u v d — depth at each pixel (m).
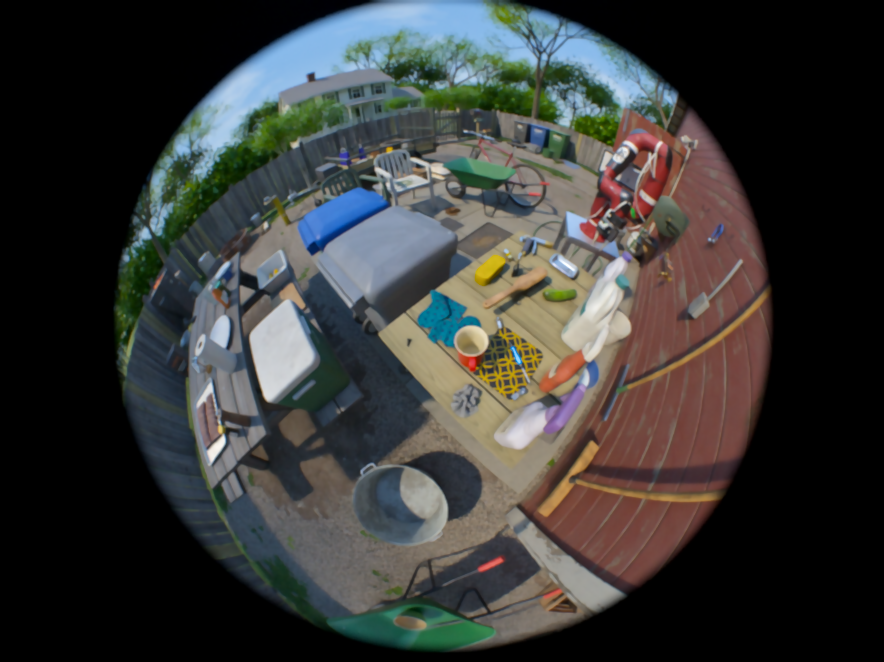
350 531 0.808
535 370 0.592
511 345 0.624
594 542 0.265
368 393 1.350
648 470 0.339
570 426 1.156
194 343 0.725
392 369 1.429
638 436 0.535
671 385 0.508
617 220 0.610
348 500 0.946
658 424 0.456
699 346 0.404
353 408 1.291
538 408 0.382
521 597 0.409
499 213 2.418
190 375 0.601
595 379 1.112
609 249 0.929
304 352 0.667
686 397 0.368
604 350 1.423
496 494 0.980
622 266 0.515
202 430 0.426
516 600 0.394
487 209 2.469
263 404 0.714
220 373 0.633
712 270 0.392
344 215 0.947
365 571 0.610
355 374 1.420
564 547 0.344
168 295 0.940
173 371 0.973
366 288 0.677
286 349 0.674
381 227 0.845
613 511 0.332
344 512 0.891
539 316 0.693
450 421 1.240
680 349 0.558
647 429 0.507
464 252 2.012
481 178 1.957
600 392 1.242
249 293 1.939
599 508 0.405
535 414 0.349
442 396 0.570
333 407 0.891
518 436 0.362
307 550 0.626
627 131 1.153
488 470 1.070
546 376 0.532
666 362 0.637
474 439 1.174
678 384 0.460
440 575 0.633
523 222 2.317
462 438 1.181
